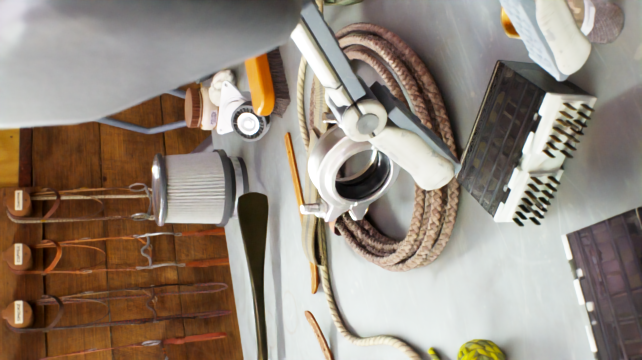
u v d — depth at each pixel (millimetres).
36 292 2100
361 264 640
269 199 928
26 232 2179
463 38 462
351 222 609
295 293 833
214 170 1010
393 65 496
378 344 609
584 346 357
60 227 2257
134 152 2510
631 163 322
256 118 887
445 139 459
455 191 458
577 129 333
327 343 716
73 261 2220
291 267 845
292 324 848
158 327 2229
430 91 473
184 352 2224
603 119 339
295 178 810
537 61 167
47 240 2099
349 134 148
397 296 571
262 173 958
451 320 489
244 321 1088
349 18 649
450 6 476
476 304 457
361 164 634
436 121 474
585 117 335
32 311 1979
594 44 343
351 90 140
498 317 433
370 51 554
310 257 679
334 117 509
